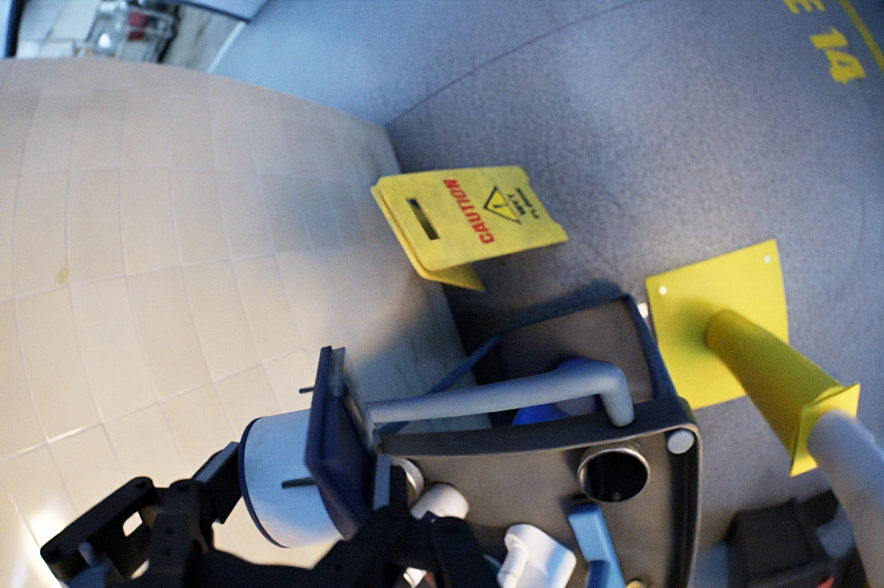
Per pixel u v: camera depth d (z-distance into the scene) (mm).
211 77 541
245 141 622
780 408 325
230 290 530
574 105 868
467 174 749
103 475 230
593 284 963
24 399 150
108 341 306
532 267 1050
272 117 708
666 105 725
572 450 309
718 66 589
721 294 752
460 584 58
